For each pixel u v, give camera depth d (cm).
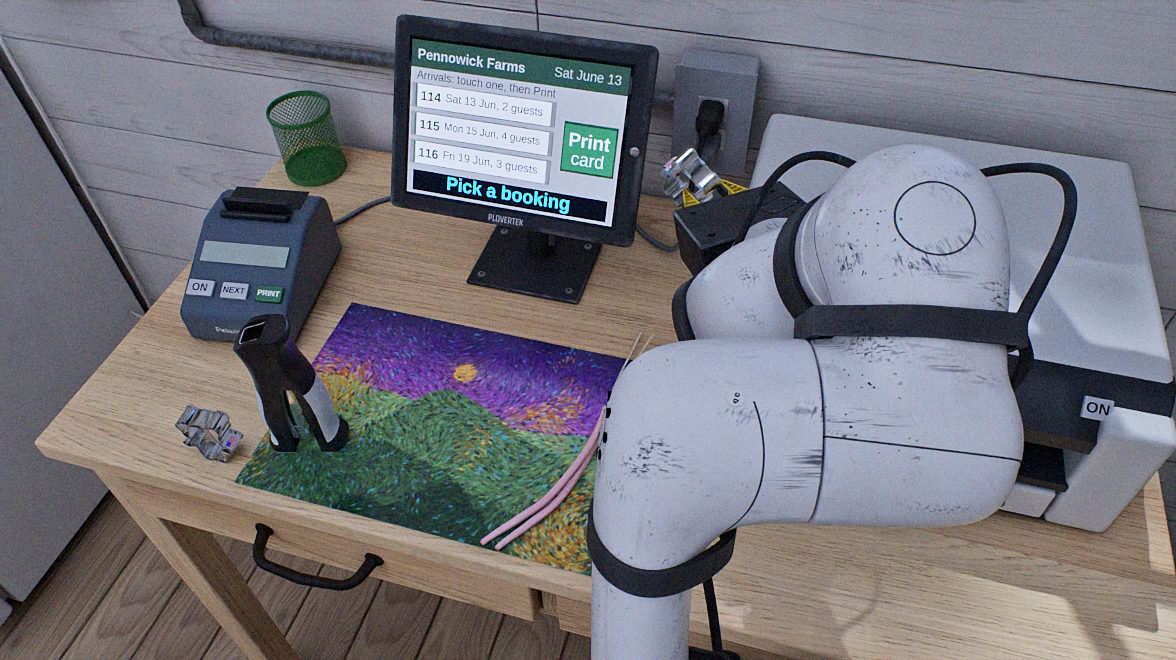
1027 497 76.8
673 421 34.0
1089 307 74.9
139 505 99.0
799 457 33.5
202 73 121.3
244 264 95.4
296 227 96.2
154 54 121.2
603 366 93.4
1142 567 76.6
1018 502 77.6
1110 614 73.8
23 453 146.8
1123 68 85.3
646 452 34.3
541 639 150.3
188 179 139.1
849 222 36.0
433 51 86.7
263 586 158.2
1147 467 70.0
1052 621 73.5
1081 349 71.8
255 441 88.2
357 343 96.6
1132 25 82.2
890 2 87.1
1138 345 71.9
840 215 36.6
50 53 127.1
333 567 160.4
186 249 153.4
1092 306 75.0
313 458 86.3
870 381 33.9
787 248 43.2
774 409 33.6
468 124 88.0
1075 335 72.8
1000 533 79.2
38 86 133.1
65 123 137.7
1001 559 77.4
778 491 34.0
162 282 163.5
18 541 149.5
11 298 138.5
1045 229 81.8
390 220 111.0
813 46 92.8
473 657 148.4
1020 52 87.0
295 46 110.5
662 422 34.1
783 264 43.4
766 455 33.5
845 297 36.3
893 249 34.5
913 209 34.6
